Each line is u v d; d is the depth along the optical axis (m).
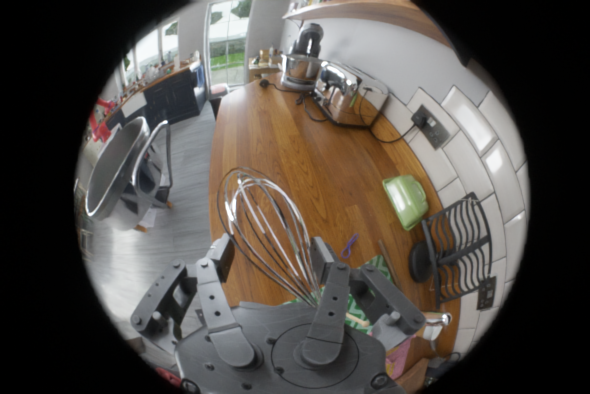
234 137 0.398
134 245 0.740
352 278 0.078
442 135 0.262
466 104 0.136
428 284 0.299
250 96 0.526
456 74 0.108
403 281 0.297
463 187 0.235
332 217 0.344
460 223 0.250
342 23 0.356
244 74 1.842
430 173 0.351
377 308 0.057
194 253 0.959
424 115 0.287
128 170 0.363
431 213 0.361
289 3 0.576
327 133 0.480
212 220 0.284
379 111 0.485
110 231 0.594
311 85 0.612
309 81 0.580
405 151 0.426
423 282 0.279
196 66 1.061
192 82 1.138
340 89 0.376
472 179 0.197
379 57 0.345
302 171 0.385
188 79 1.057
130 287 0.489
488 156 0.124
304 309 0.052
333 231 0.329
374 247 0.329
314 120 0.499
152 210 0.810
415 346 0.181
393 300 0.052
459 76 0.102
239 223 0.296
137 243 0.768
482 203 0.168
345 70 0.332
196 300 0.778
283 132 0.440
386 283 0.065
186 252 0.940
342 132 0.502
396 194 0.380
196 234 1.033
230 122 0.427
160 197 0.865
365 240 0.333
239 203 0.315
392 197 0.393
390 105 0.422
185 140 1.430
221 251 0.084
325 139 0.462
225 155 0.363
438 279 0.200
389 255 0.326
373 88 0.345
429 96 0.252
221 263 0.078
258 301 0.233
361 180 0.413
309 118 0.503
